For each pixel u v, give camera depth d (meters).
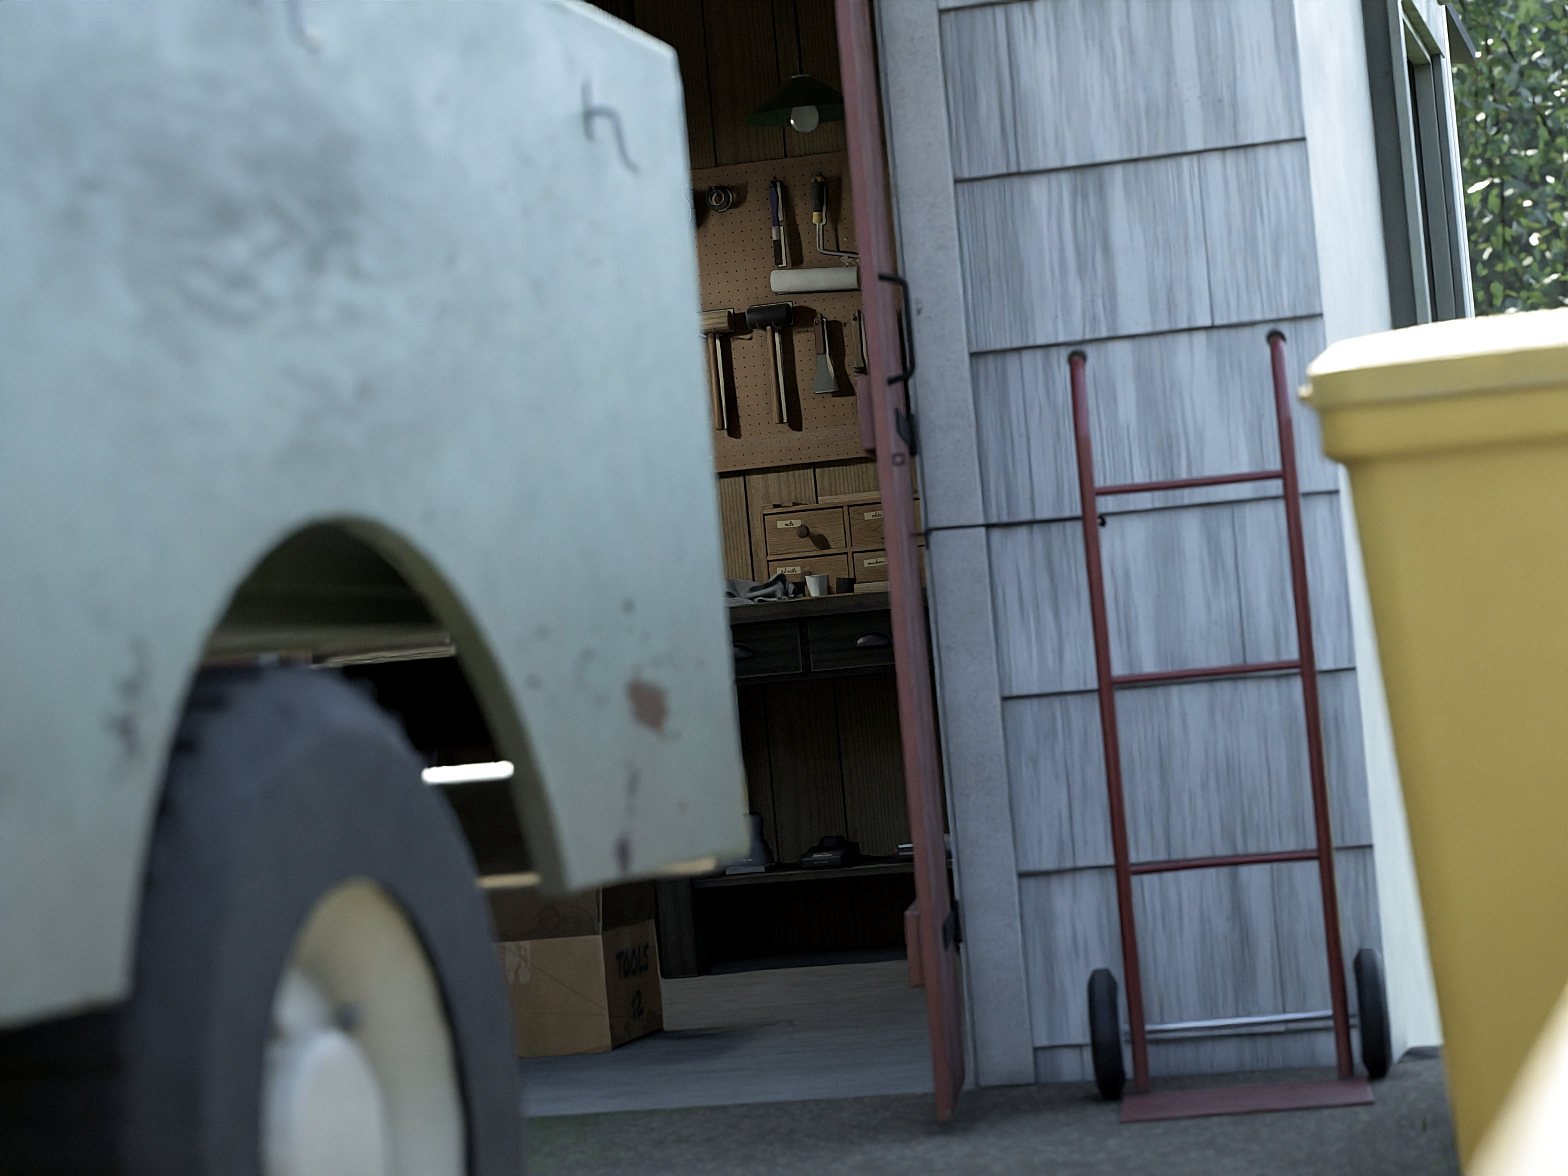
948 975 5.782
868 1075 6.447
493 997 2.901
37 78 2.229
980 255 6.115
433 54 2.925
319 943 2.716
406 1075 2.822
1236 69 6.008
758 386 9.755
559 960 7.369
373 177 2.769
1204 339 6.023
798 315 9.728
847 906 9.708
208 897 2.414
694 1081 6.613
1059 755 6.076
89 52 2.304
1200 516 6.023
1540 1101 0.969
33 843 2.128
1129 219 6.053
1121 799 5.716
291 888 2.535
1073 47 6.079
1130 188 6.055
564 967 7.367
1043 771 6.082
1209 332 6.022
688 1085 6.553
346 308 2.689
